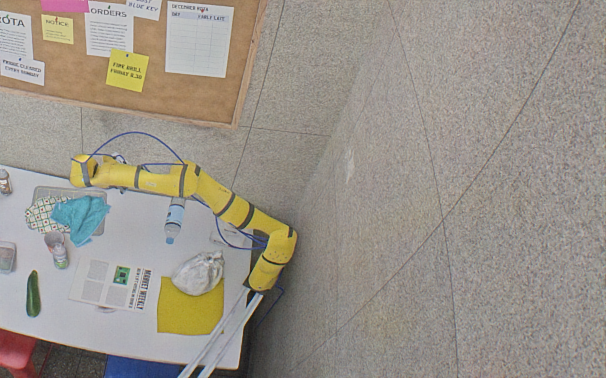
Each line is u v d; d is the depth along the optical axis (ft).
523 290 1.505
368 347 2.955
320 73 5.196
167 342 5.090
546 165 1.654
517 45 2.136
